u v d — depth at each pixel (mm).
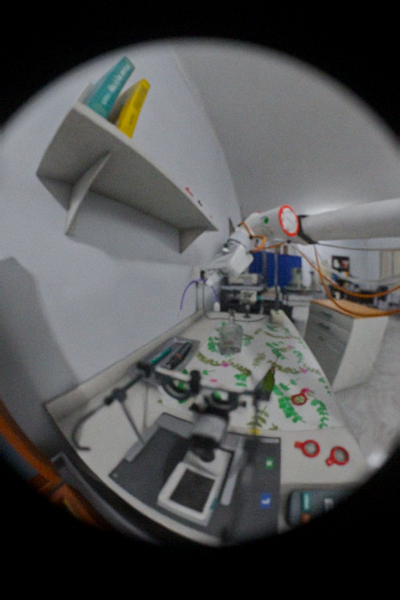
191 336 629
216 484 72
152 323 488
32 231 132
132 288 396
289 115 618
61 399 157
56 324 191
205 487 67
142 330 439
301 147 1048
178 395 173
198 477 79
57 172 123
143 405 244
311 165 1329
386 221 91
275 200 2925
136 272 408
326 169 1254
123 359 345
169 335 565
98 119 69
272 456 110
